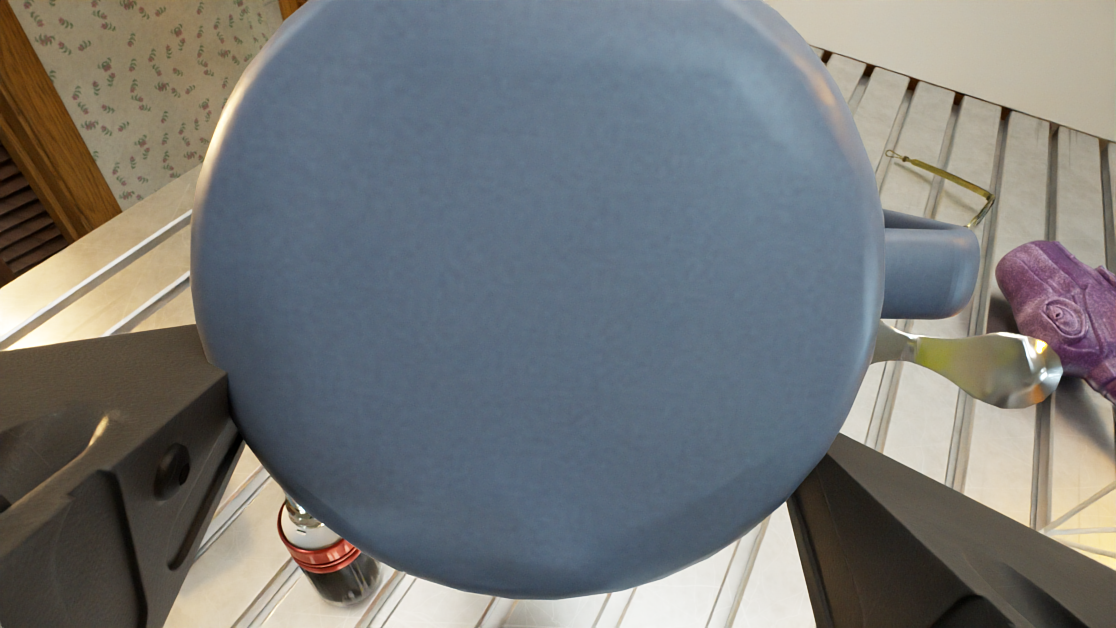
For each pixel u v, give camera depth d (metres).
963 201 0.527
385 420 0.080
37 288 0.388
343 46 0.068
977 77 0.632
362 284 0.075
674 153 0.072
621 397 0.080
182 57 1.125
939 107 0.625
